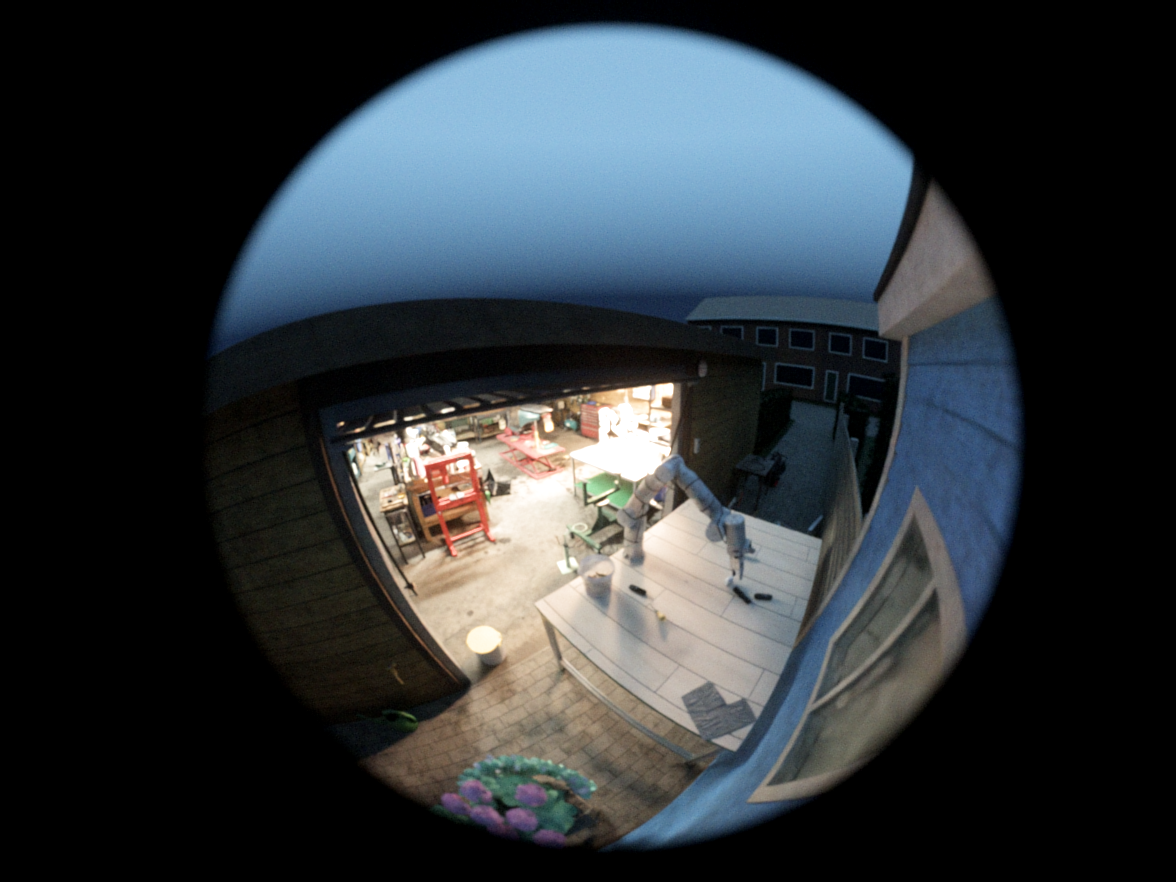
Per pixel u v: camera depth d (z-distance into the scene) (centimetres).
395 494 243.3
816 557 140.0
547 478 484.8
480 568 254.5
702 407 259.1
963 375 18.5
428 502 303.4
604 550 296.8
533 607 211.6
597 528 311.1
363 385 71.5
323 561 60.5
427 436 344.2
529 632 183.4
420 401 94.3
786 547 157.1
